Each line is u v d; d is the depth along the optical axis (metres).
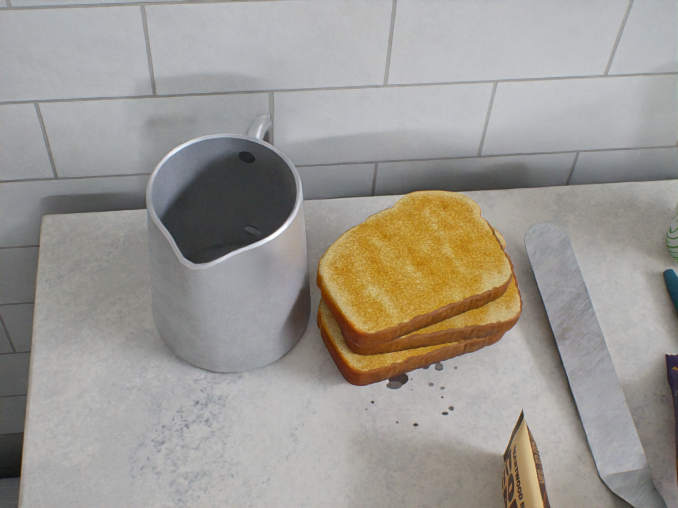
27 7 0.586
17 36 0.602
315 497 0.589
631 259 0.704
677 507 0.595
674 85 0.700
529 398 0.634
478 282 0.614
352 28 0.626
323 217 0.713
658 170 0.775
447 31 0.637
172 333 0.620
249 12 0.607
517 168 0.754
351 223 0.711
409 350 0.617
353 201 0.723
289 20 0.615
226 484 0.591
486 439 0.616
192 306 0.569
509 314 0.620
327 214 0.715
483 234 0.636
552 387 0.640
